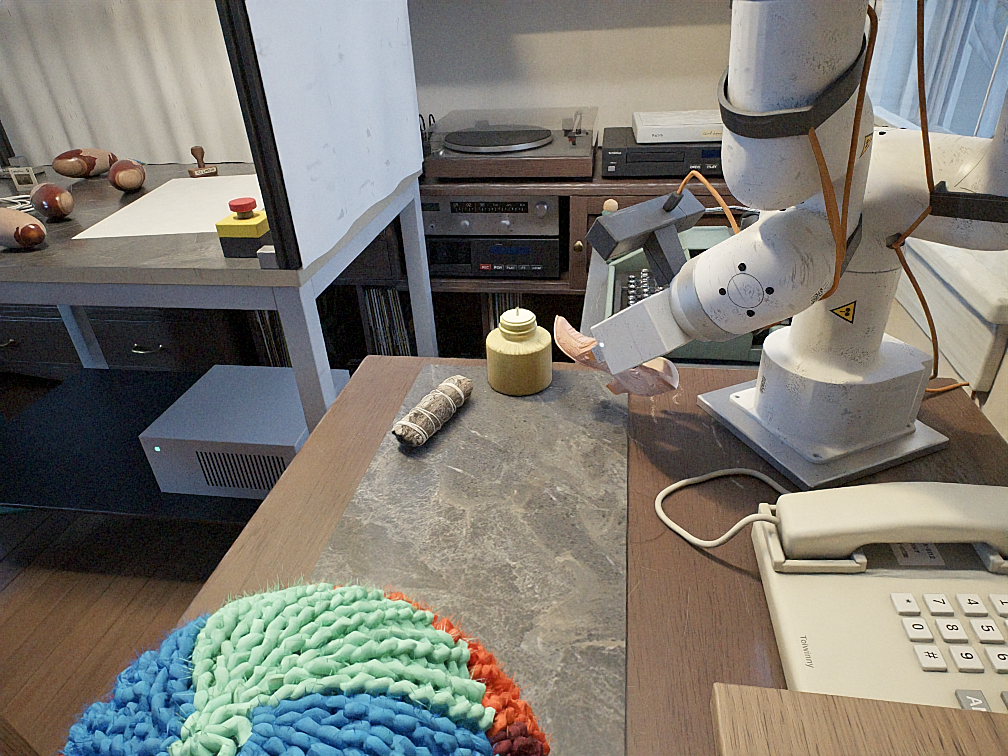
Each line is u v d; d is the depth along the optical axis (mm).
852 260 556
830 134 418
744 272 486
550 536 561
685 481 612
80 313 1891
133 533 1673
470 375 803
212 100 1557
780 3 381
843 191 491
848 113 420
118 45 1513
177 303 1032
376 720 172
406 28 1340
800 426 628
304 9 918
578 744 407
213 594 529
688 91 1901
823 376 603
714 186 1575
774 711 325
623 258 1226
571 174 1632
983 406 740
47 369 2236
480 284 1829
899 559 477
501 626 485
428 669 193
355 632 196
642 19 1827
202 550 1609
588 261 1726
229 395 1486
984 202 454
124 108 1594
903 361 619
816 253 472
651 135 1602
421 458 664
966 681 393
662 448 665
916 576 463
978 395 751
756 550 526
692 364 964
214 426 1379
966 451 638
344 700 176
